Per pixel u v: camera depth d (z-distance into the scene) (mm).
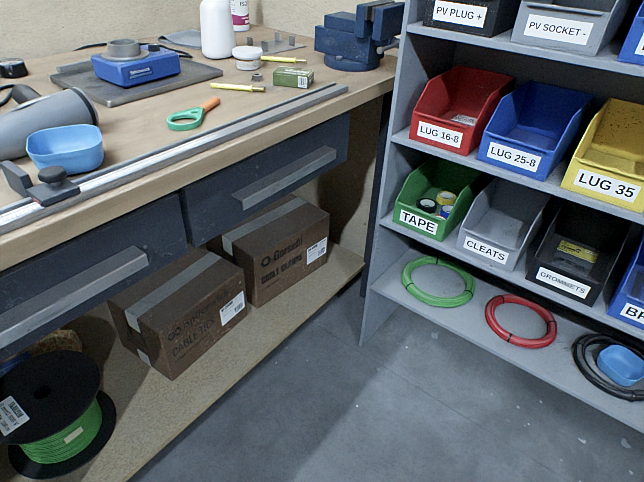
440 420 1344
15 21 1089
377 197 1468
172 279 1250
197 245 836
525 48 808
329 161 1025
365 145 1547
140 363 1257
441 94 1117
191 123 800
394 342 1580
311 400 1382
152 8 1347
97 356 1271
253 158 865
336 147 1089
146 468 1199
